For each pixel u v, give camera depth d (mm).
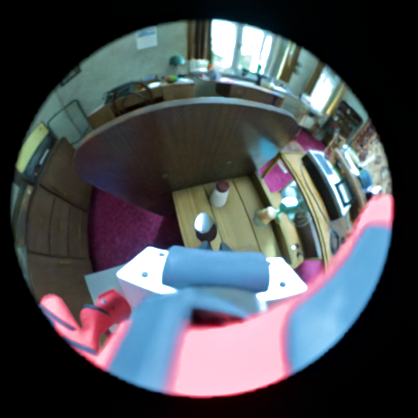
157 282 54
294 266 642
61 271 277
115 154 151
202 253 66
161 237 902
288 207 499
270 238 385
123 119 99
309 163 311
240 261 59
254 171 427
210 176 394
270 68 589
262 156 318
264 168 1203
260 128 183
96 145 110
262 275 51
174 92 686
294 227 754
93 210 945
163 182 335
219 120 154
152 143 167
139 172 238
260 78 688
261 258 60
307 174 325
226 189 324
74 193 598
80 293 350
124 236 882
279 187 1122
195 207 417
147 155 193
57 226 363
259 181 413
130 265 64
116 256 810
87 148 103
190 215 406
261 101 927
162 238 899
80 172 136
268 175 1170
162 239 896
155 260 77
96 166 150
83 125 775
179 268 56
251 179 463
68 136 606
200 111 128
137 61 372
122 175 220
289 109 1398
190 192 437
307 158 312
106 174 188
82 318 99
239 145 241
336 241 230
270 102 926
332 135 1479
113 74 387
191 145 207
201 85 994
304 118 1366
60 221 403
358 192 295
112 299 282
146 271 60
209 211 414
